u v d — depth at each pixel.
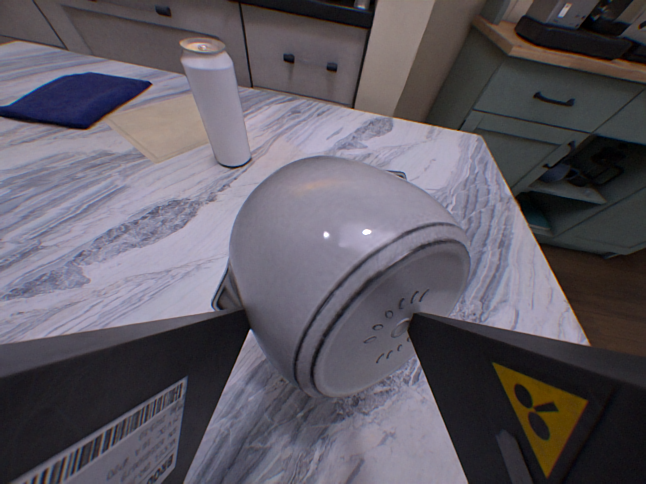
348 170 0.094
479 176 0.473
